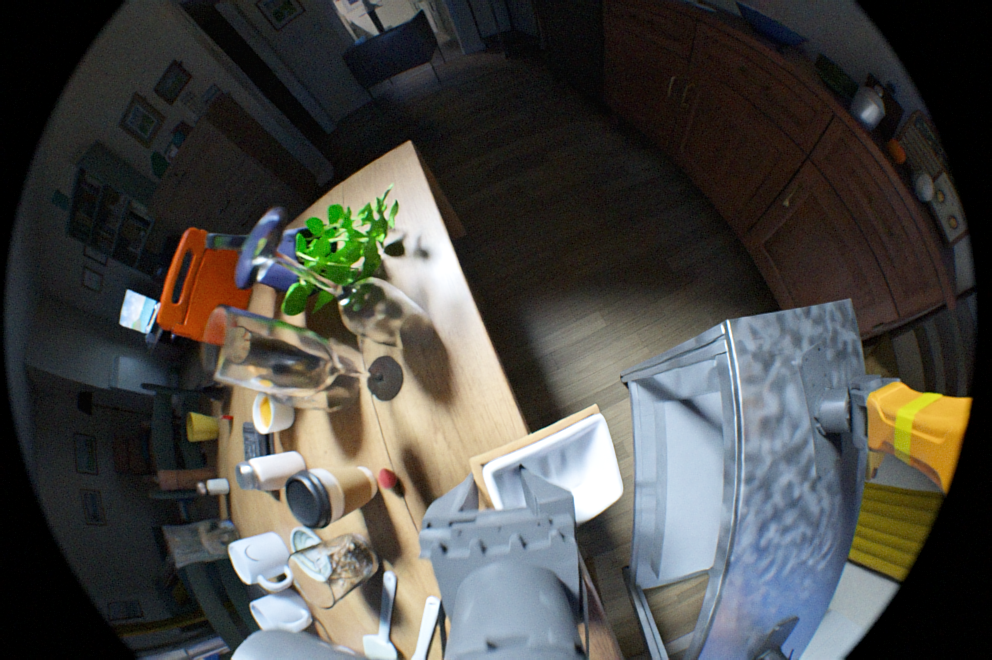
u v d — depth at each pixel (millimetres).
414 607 221
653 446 699
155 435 359
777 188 452
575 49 998
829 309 205
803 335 219
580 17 754
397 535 258
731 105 440
